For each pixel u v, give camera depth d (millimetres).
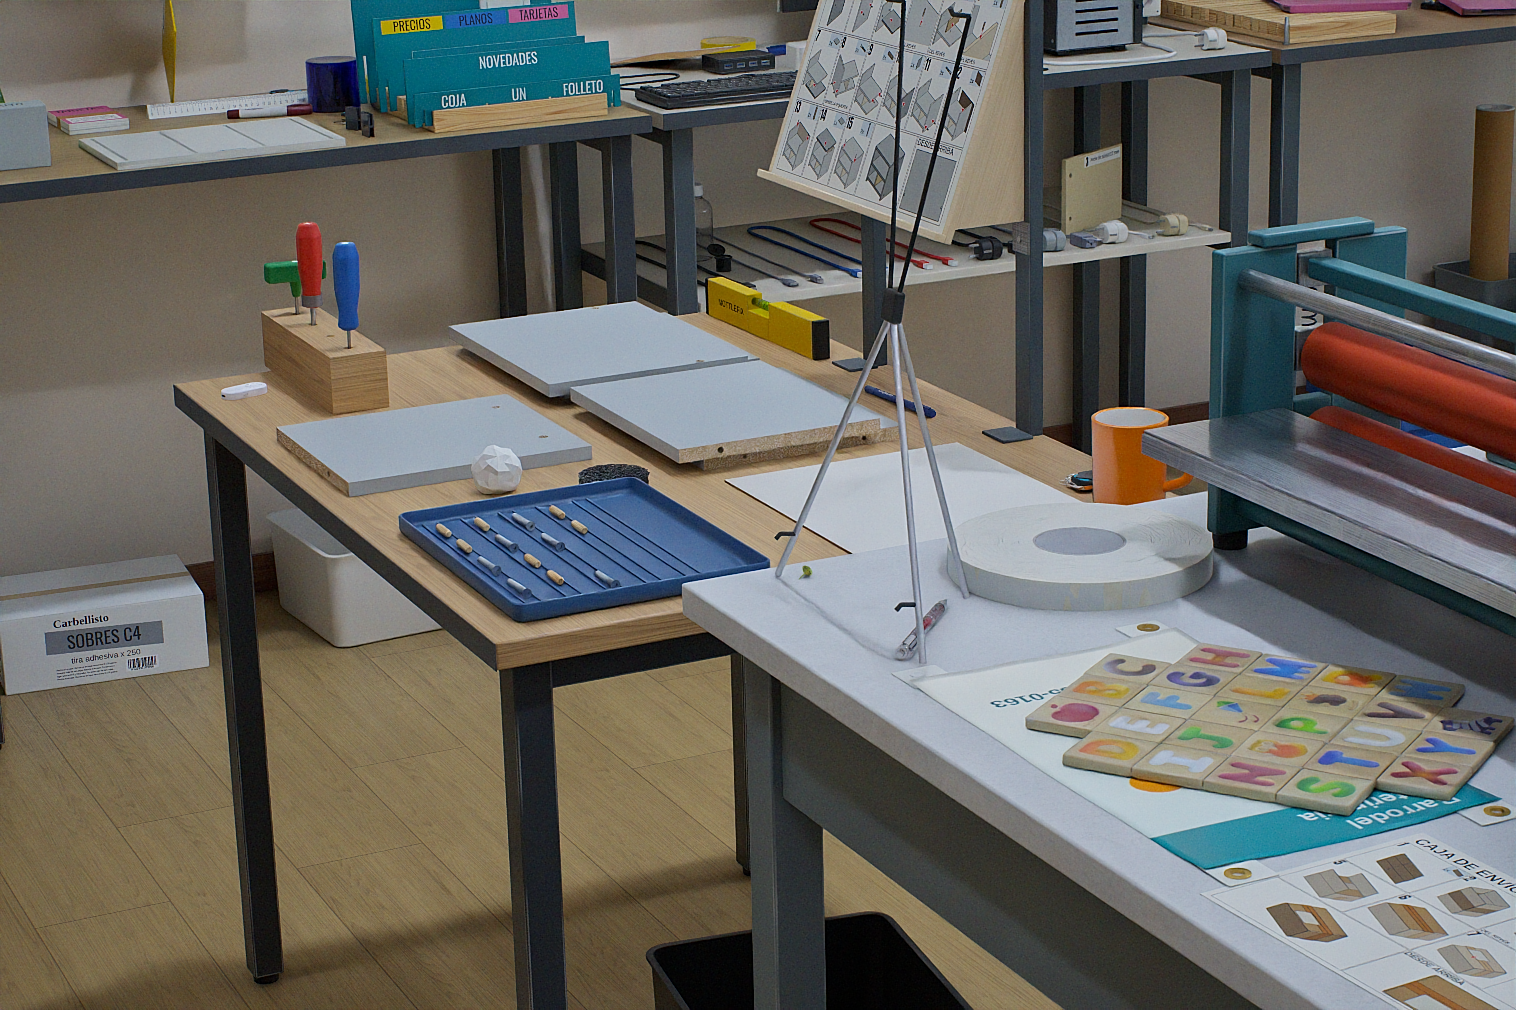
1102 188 5644
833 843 4365
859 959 3742
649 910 4161
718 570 2949
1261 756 2218
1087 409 6145
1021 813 2161
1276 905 1991
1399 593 2587
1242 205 5567
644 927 4109
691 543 3089
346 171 5406
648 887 4235
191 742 4808
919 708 2355
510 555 3060
